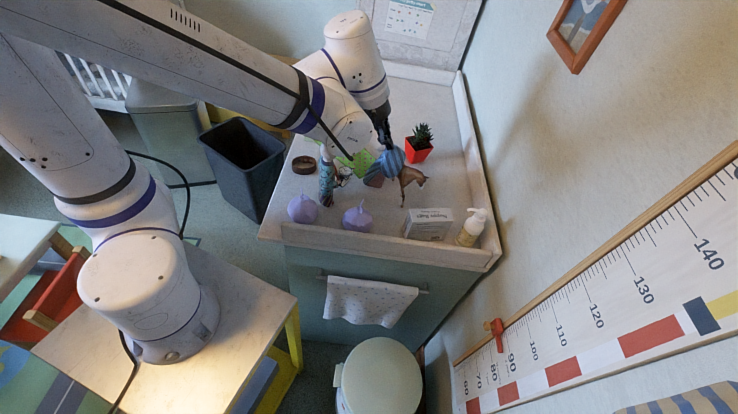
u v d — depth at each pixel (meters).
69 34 0.308
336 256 0.945
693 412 0.293
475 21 1.498
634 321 0.461
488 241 0.909
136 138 2.267
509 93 1.018
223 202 2.019
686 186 0.415
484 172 1.123
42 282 1.291
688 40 0.458
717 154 0.385
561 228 0.671
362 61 0.669
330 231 0.837
